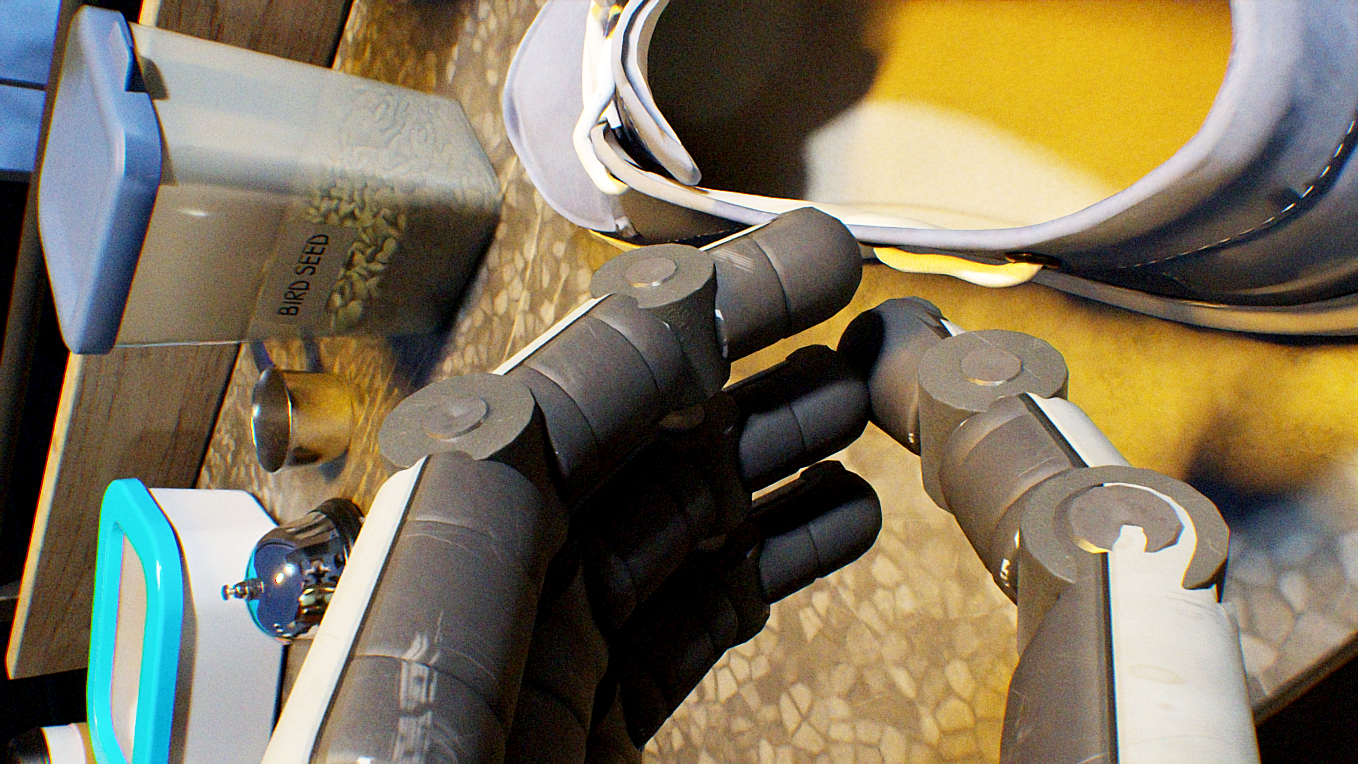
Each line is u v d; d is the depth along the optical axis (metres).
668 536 0.143
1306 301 0.190
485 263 0.471
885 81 0.279
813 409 0.156
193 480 0.768
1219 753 0.098
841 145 0.290
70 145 0.418
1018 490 0.131
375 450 0.555
